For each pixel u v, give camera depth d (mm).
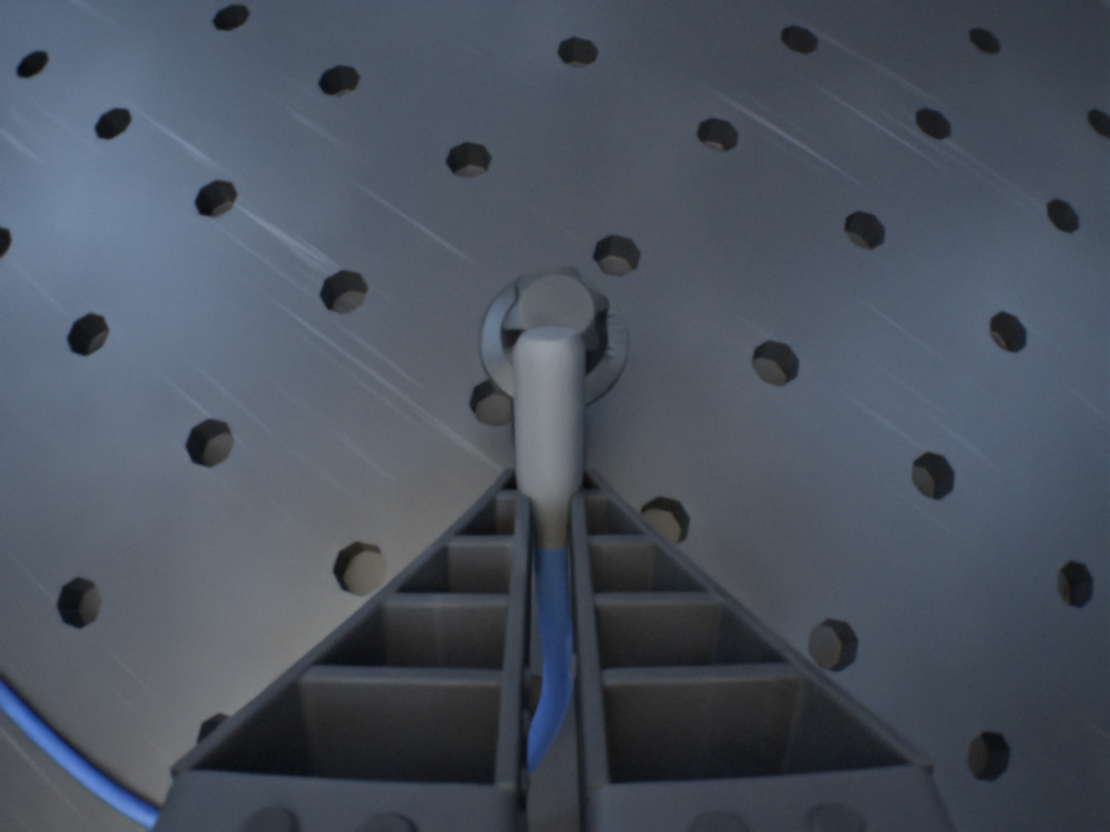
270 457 202
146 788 176
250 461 202
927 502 204
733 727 82
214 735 70
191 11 248
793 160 235
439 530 198
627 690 80
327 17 247
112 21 247
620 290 220
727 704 81
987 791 182
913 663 192
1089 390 216
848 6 257
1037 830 179
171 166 228
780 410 211
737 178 232
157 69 240
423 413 207
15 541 193
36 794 174
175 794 63
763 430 209
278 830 60
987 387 215
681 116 239
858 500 204
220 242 221
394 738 83
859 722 73
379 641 94
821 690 78
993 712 188
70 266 217
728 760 84
